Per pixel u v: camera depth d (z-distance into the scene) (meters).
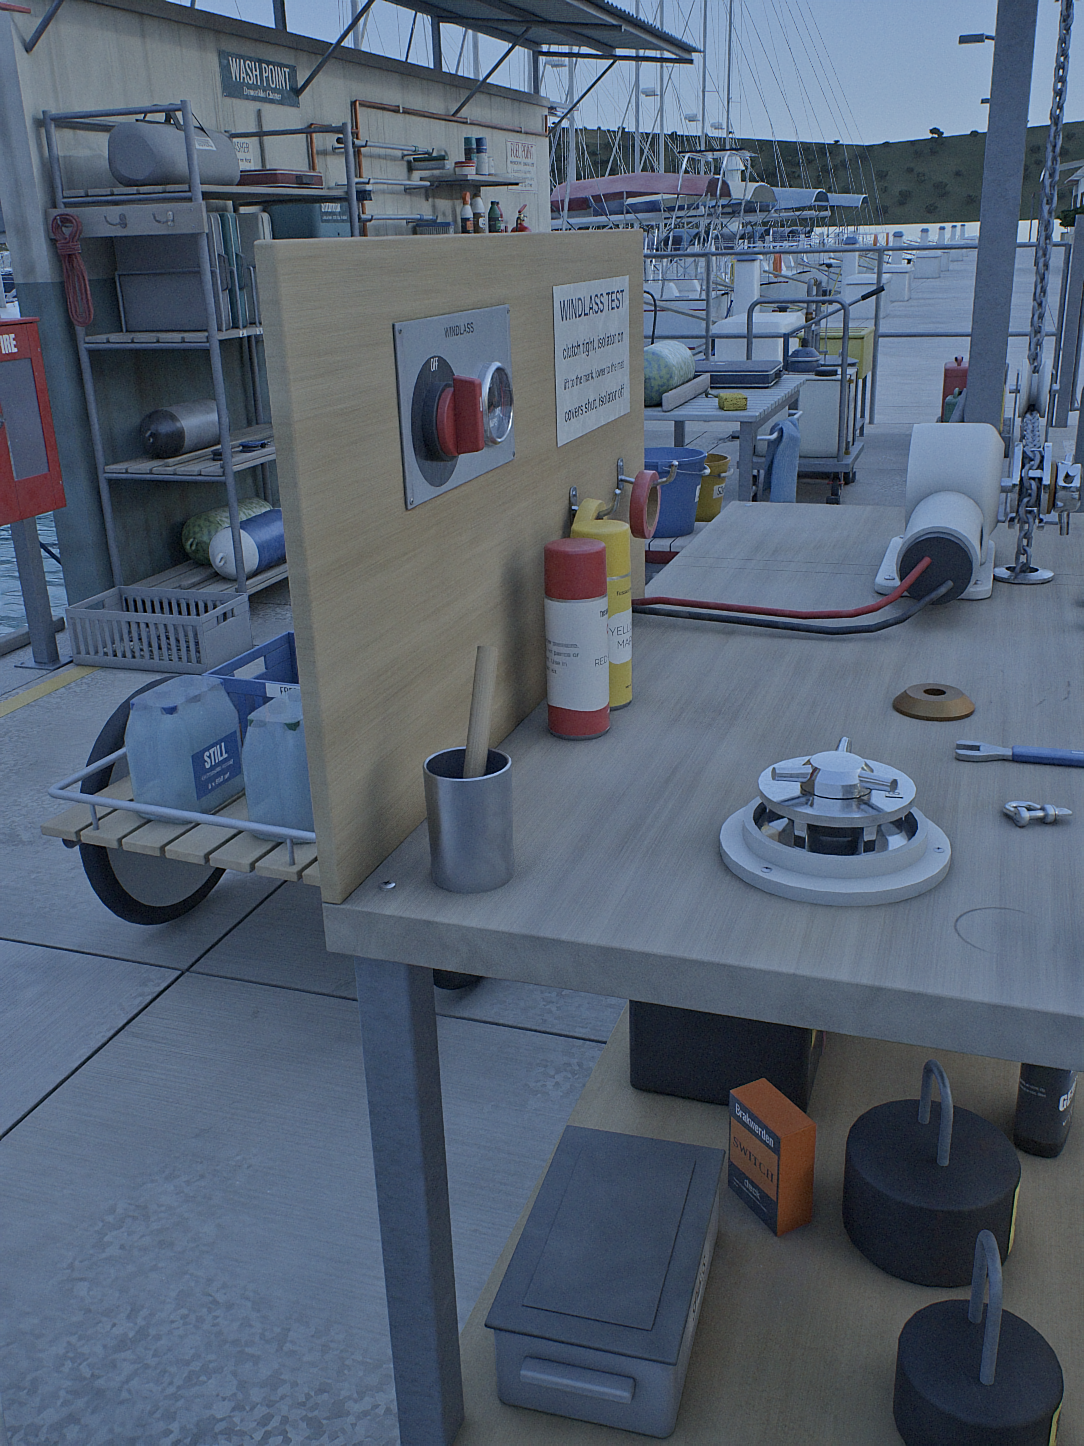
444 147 7.121
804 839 1.043
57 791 2.237
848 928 0.976
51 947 2.624
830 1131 1.672
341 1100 2.118
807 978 0.918
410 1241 1.159
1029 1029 0.876
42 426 3.940
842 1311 1.394
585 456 1.543
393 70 6.439
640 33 7.105
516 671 1.379
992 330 2.860
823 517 2.344
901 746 1.310
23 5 4.085
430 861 1.103
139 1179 1.954
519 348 1.304
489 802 1.023
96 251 4.507
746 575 1.973
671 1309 1.265
